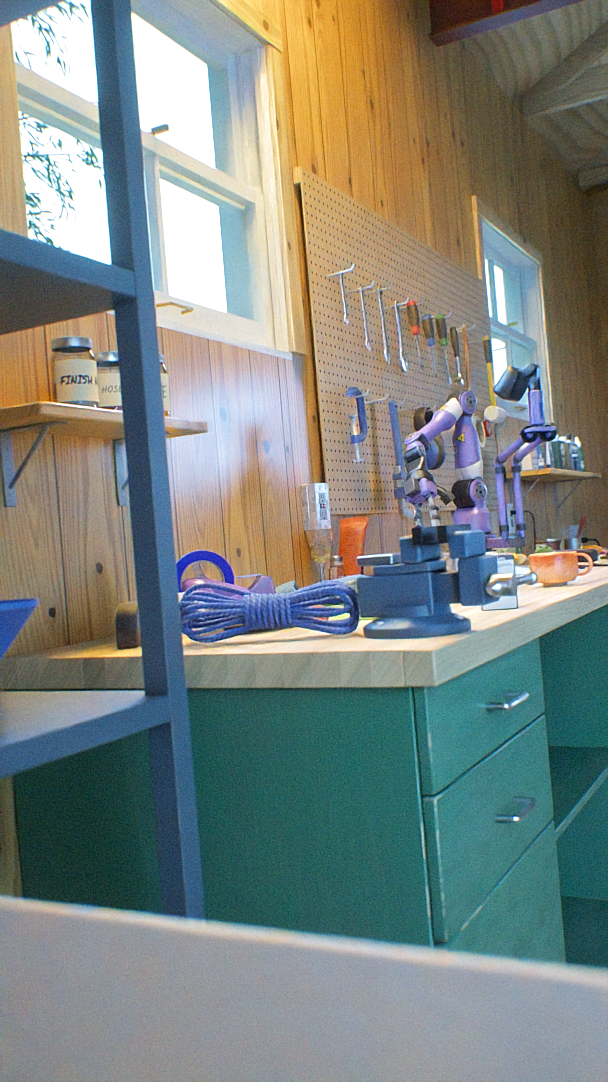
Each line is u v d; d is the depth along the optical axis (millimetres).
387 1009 386
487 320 3866
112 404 1659
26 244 979
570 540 4403
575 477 4434
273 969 410
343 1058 395
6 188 1595
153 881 1411
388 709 1238
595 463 5613
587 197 6012
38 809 1506
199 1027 426
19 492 1589
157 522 1132
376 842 1250
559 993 356
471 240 3851
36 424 1522
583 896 2468
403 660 1210
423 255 3276
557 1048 356
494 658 1466
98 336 1795
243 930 421
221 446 2134
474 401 2566
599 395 5868
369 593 1391
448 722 1276
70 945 459
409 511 2829
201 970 426
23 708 1117
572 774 2199
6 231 956
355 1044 393
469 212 3856
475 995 370
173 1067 432
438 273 3396
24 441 1608
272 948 410
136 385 1136
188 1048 429
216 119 2516
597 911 2377
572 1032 354
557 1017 356
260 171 2462
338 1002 396
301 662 1275
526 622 1558
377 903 1252
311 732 1288
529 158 4787
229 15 2300
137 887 1425
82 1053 456
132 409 1139
